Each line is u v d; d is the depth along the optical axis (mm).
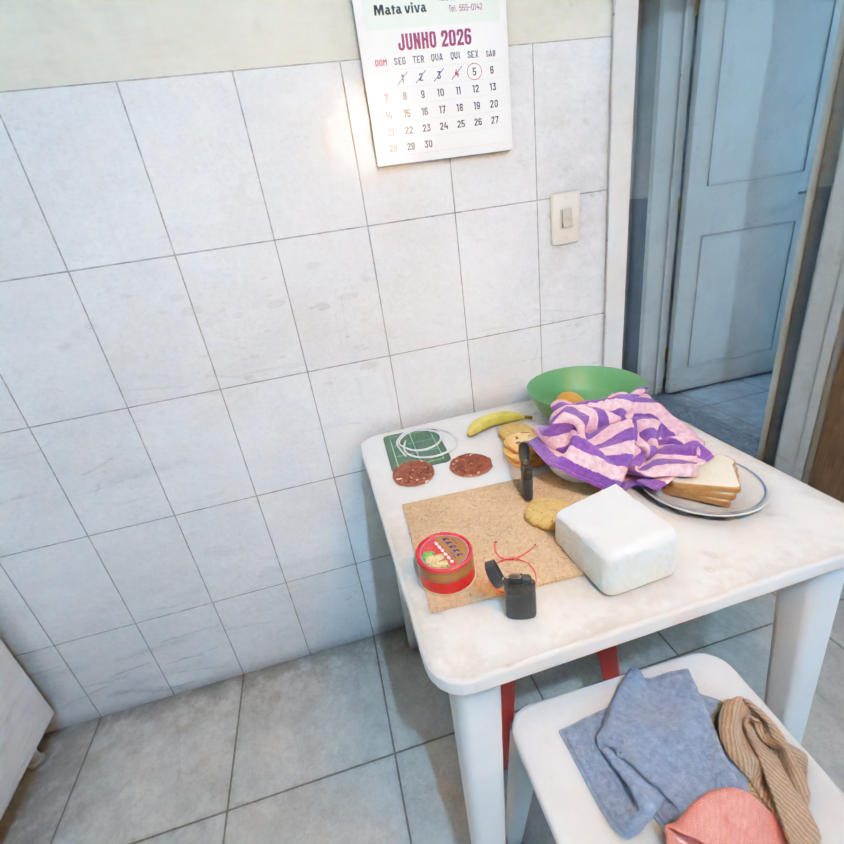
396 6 864
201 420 1081
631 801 627
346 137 936
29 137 822
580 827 616
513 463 951
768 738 658
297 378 1097
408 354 1140
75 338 957
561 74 985
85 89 815
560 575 664
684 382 2712
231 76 856
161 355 1008
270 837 1016
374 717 1225
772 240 2472
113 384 1007
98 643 1239
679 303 2504
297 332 1057
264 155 914
